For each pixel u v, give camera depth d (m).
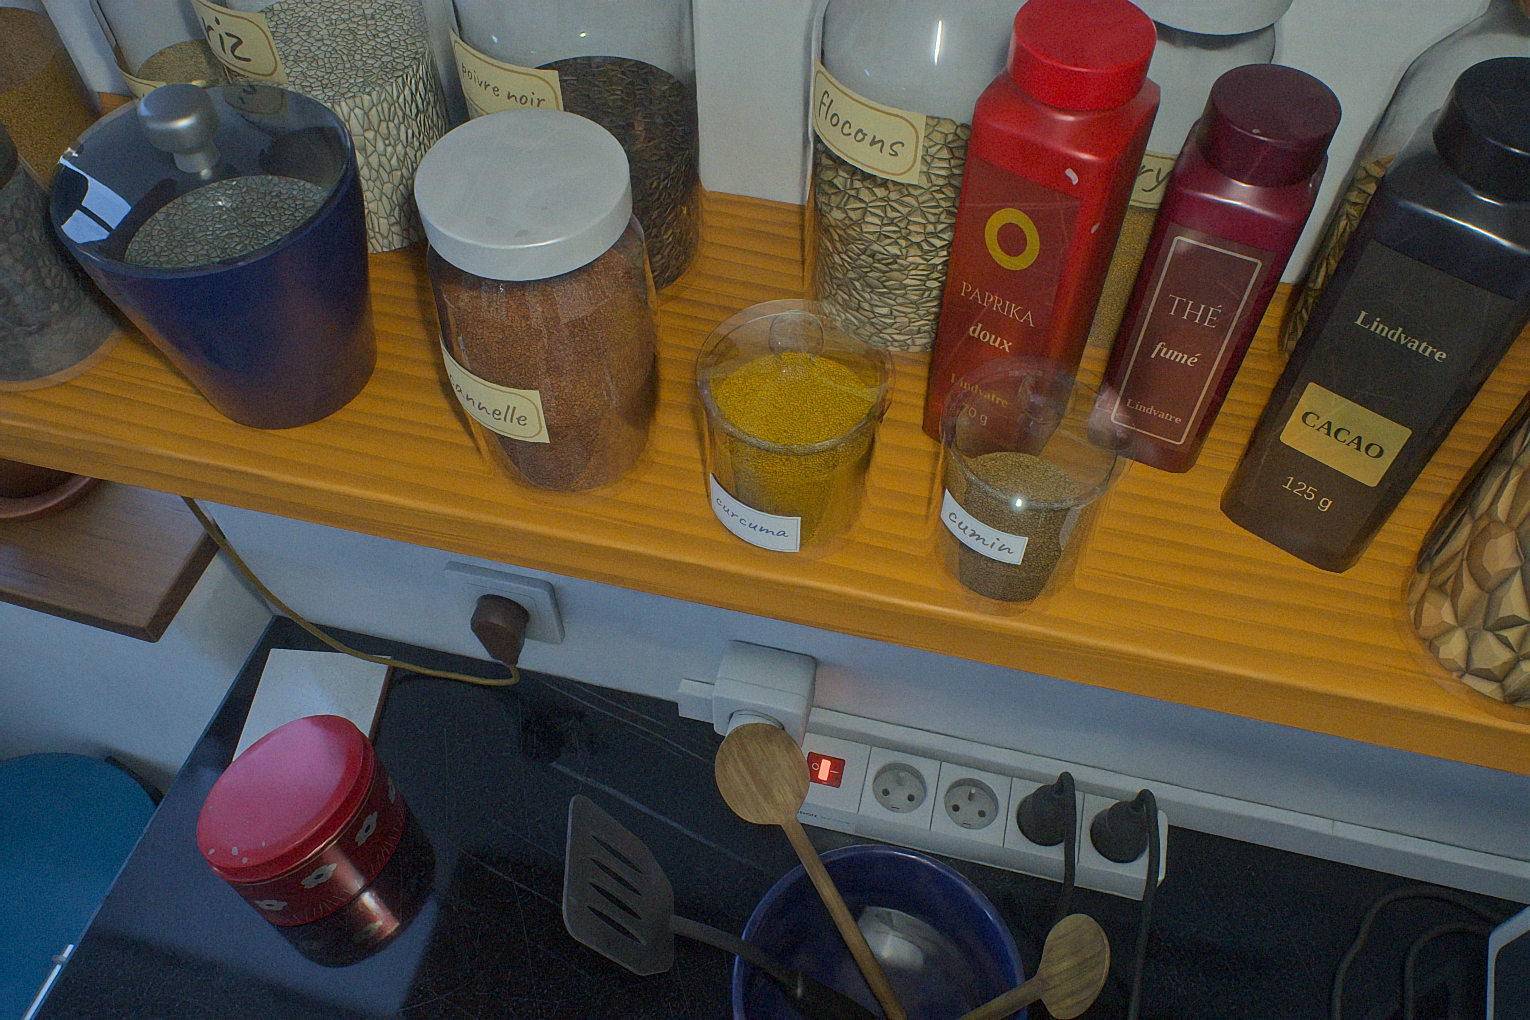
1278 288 0.511
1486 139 0.305
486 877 0.898
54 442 0.475
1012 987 0.708
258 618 1.036
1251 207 0.359
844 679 0.887
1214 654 0.412
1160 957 0.864
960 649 0.438
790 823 0.704
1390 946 0.869
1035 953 0.866
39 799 1.232
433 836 0.915
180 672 1.034
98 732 1.250
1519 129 0.305
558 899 0.888
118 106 0.582
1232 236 0.368
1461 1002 0.847
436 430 0.468
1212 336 0.398
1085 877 0.875
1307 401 0.385
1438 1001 0.847
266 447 0.463
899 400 0.476
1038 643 0.423
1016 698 0.850
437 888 0.893
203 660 0.999
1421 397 0.358
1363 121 0.452
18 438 0.479
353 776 0.821
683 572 0.441
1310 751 0.814
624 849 0.662
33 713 1.262
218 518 0.919
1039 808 0.850
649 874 0.676
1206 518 0.444
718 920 0.879
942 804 0.885
